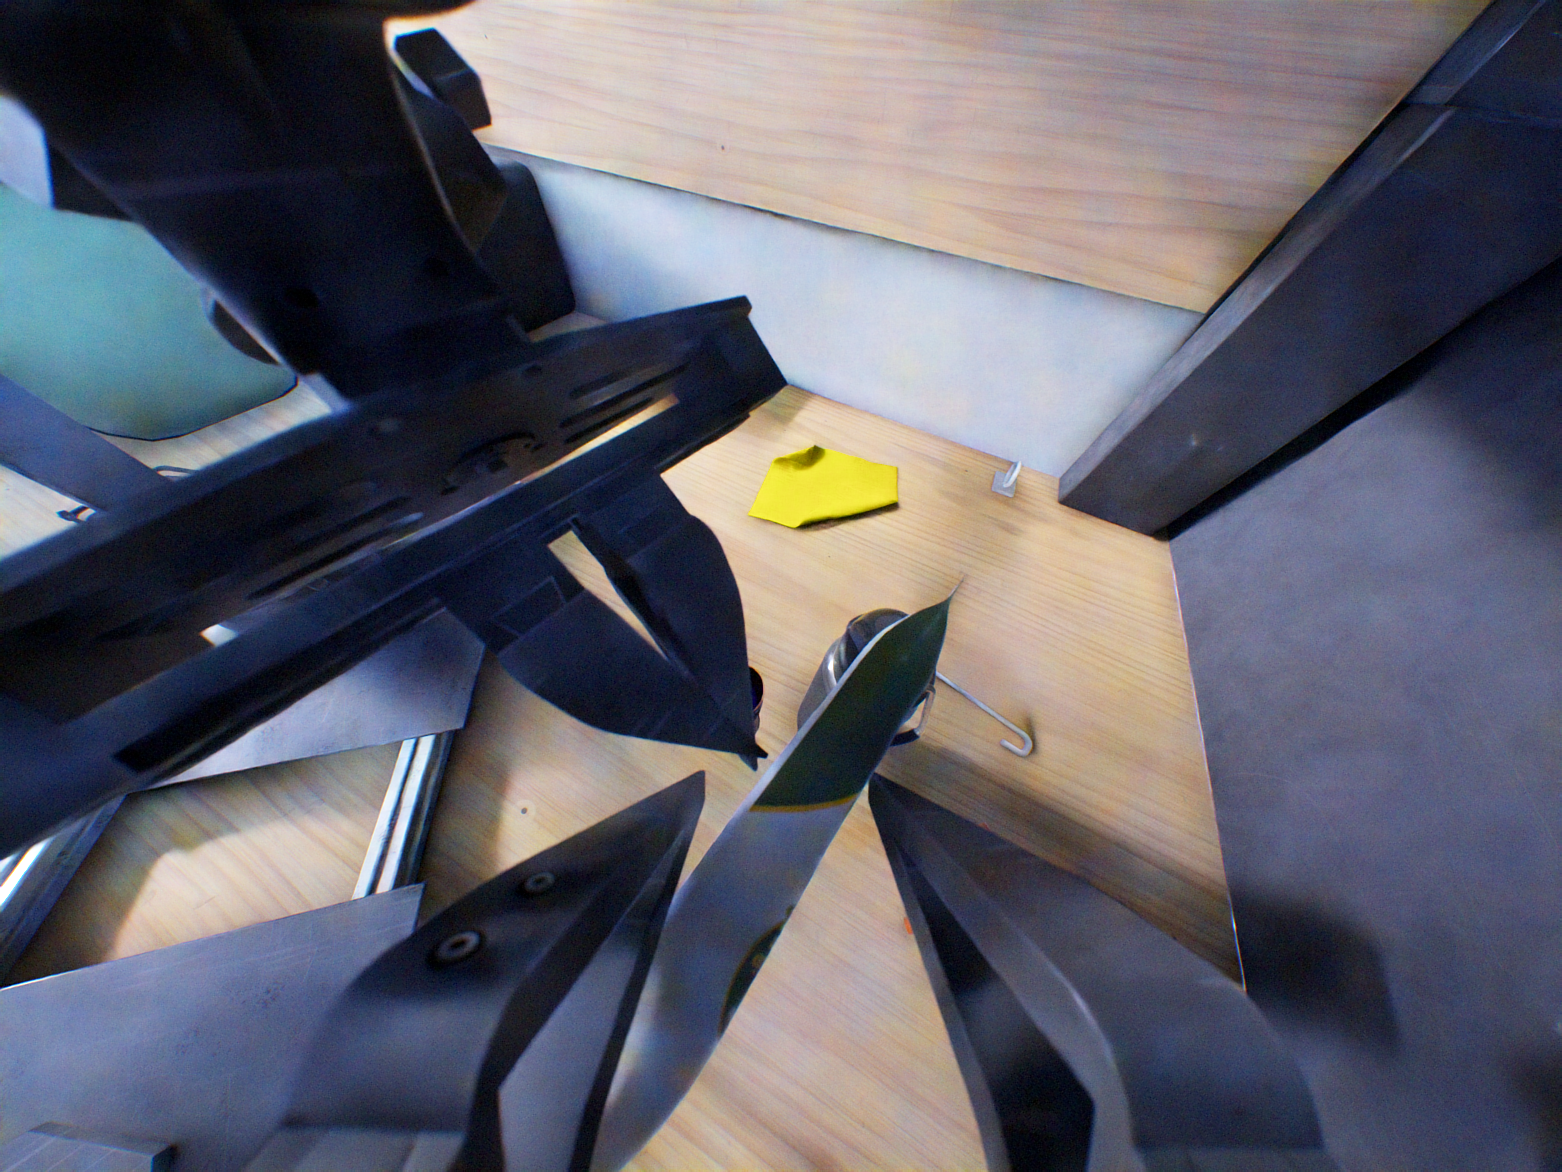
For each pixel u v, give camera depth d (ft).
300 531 0.210
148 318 1.837
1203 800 1.437
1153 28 1.282
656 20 1.822
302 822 1.209
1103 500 2.219
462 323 0.183
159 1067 0.851
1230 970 1.163
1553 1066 0.716
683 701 0.290
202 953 0.954
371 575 0.202
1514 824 0.856
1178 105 1.362
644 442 0.287
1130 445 1.957
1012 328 2.079
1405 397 1.423
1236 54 1.250
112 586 0.171
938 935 0.249
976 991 0.224
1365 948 0.971
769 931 0.281
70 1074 0.837
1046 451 2.460
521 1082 0.192
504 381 0.201
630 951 0.241
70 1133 0.786
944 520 2.213
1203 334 1.667
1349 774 1.132
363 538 0.284
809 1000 1.063
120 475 0.949
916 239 1.964
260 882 1.122
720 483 2.259
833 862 1.247
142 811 1.197
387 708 1.311
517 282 2.839
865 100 1.698
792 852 0.304
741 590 1.833
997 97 1.529
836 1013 1.053
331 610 0.194
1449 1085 0.798
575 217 2.795
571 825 1.254
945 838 0.245
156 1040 0.872
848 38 1.595
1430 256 1.207
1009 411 2.389
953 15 1.440
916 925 0.268
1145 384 1.991
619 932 0.251
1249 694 1.480
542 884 0.192
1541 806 0.836
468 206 0.237
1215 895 1.269
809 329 2.597
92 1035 0.870
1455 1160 0.761
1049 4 1.337
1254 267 1.564
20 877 1.022
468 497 0.326
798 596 1.837
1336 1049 0.946
